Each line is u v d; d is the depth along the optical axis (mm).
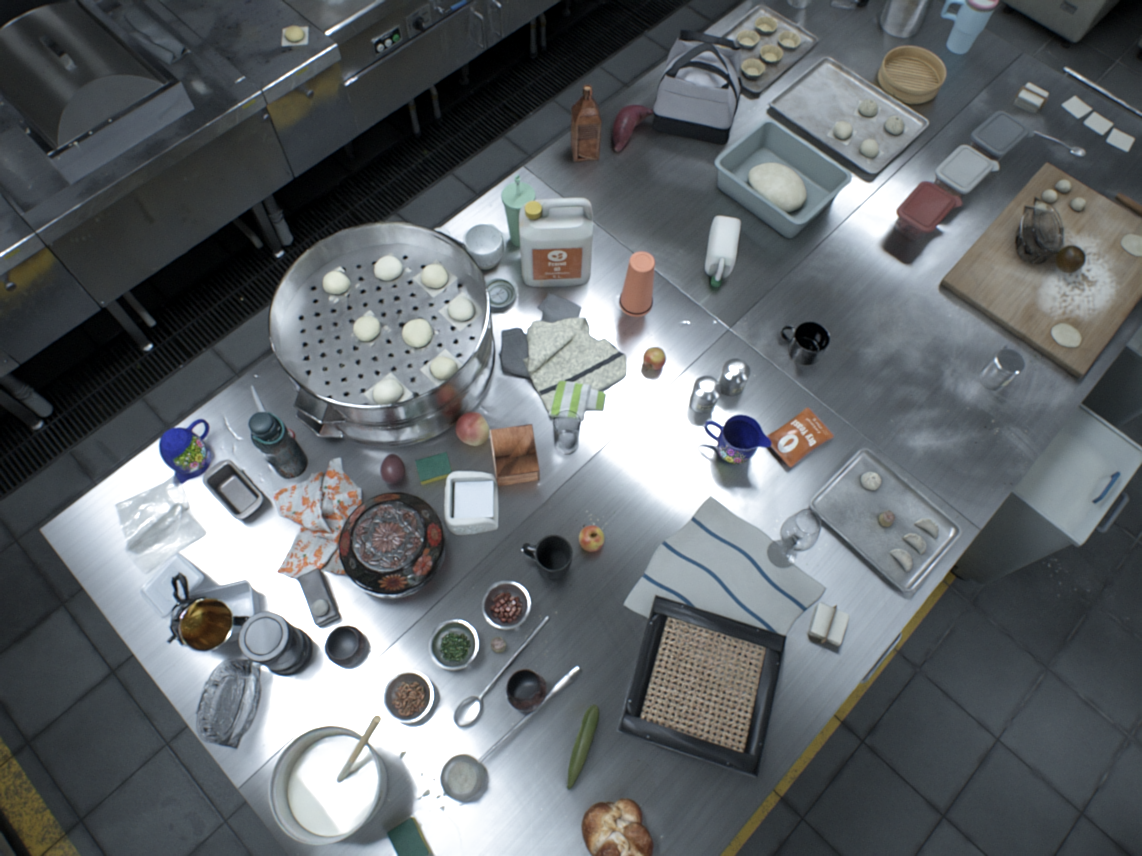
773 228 2406
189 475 2027
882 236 2405
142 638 1870
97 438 2947
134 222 2608
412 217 3401
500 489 2043
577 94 3719
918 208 2352
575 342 2183
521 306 2276
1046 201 2433
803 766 2519
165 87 2549
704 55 2423
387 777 1743
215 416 2114
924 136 2579
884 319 2280
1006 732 2571
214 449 2075
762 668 1831
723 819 1732
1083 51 3913
